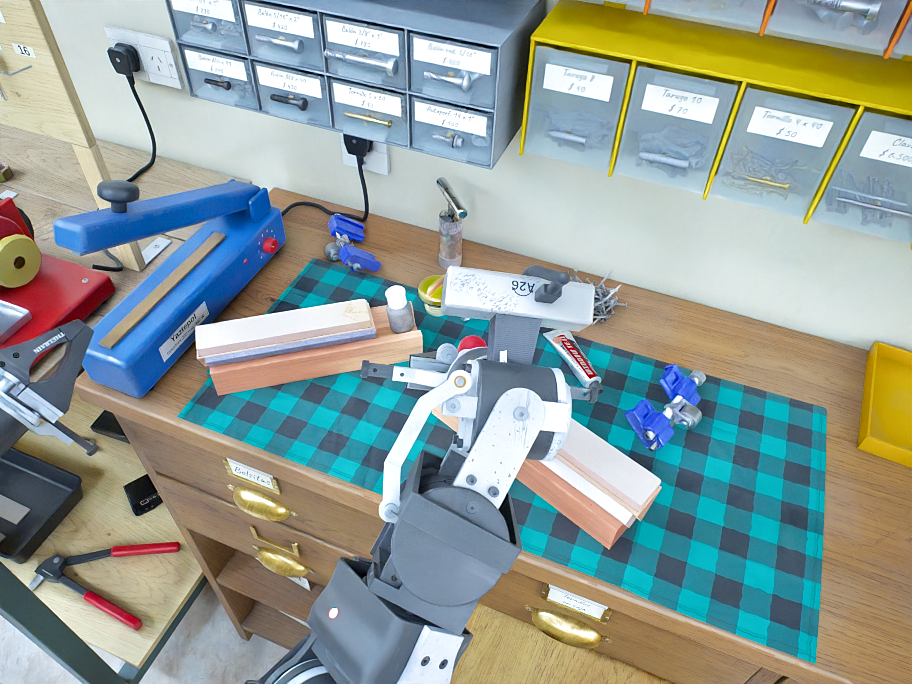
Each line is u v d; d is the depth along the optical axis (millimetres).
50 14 1059
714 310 953
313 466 766
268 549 1024
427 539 362
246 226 943
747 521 732
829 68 652
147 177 1137
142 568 1419
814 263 856
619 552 705
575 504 703
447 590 363
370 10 711
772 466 780
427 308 928
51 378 651
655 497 689
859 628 658
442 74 700
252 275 957
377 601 369
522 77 770
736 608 668
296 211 1084
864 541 720
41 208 1074
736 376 872
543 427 379
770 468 778
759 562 701
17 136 1214
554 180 918
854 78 639
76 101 792
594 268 994
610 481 673
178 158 1173
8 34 748
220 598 1347
